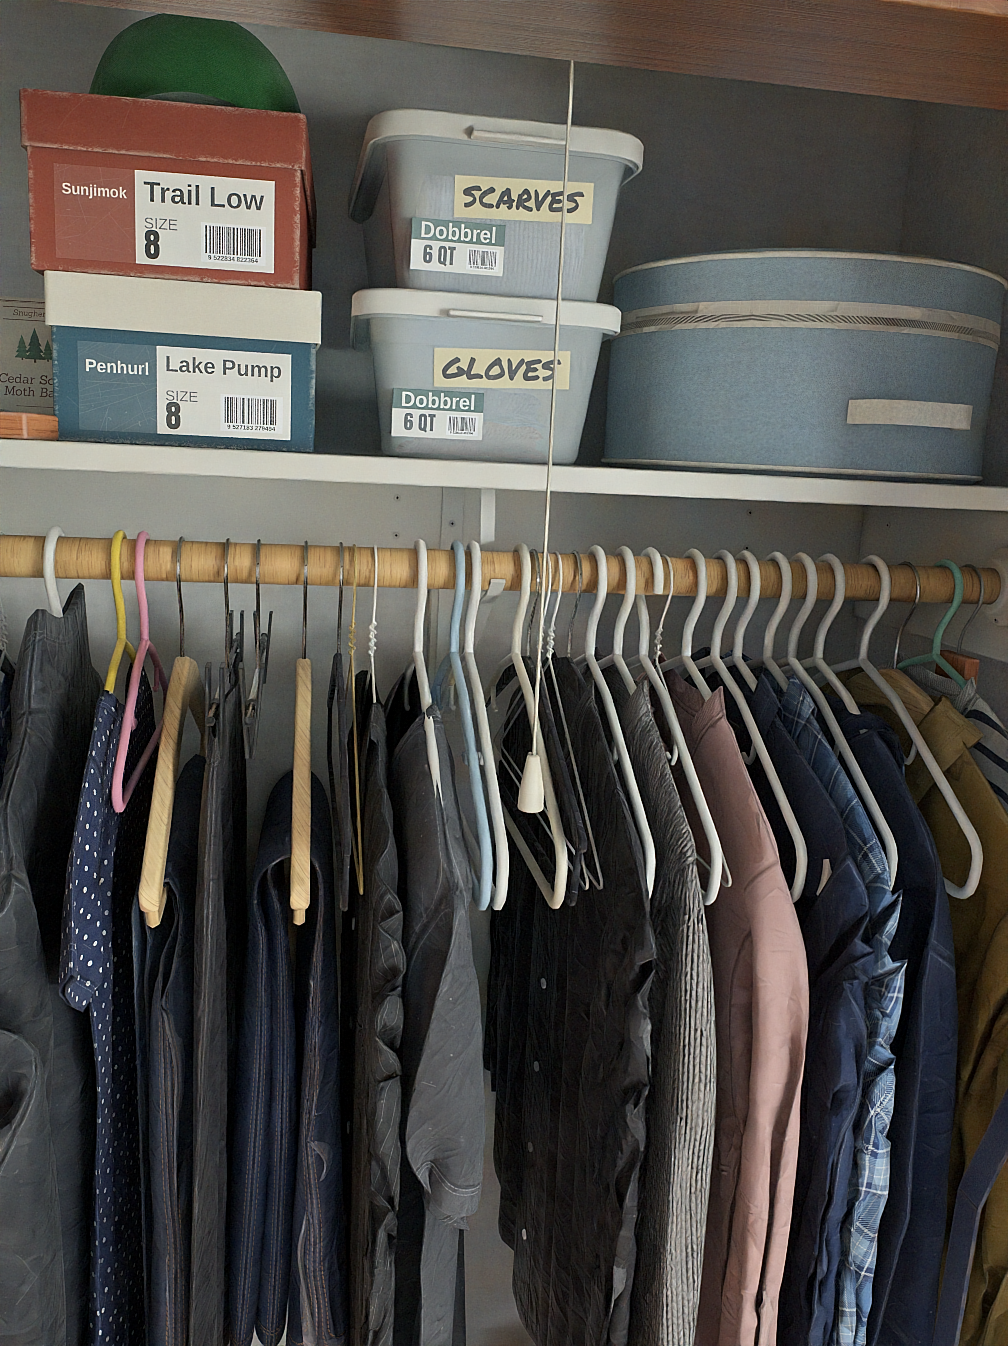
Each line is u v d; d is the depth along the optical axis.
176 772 0.814
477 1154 0.748
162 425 0.816
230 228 0.792
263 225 0.794
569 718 0.982
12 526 1.130
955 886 0.861
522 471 0.806
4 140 1.078
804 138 1.209
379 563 0.901
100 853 0.798
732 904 0.830
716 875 0.793
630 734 0.884
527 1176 1.059
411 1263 0.912
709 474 0.831
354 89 1.122
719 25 0.445
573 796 0.794
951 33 0.442
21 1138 0.680
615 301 1.017
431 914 0.757
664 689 0.918
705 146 1.193
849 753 0.886
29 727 0.779
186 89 0.804
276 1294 0.970
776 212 1.220
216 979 0.789
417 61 1.127
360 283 1.160
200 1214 0.754
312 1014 0.870
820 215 1.229
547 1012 1.012
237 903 1.034
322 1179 0.881
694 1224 0.776
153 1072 0.814
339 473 0.784
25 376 1.059
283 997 0.894
